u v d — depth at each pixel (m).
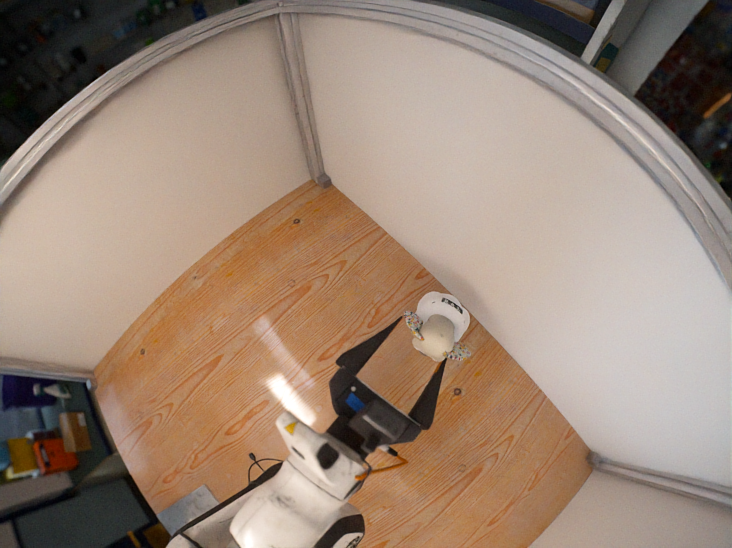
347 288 0.714
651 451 0.284
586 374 0.410
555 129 0.207
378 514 0.498
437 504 0.507
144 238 0.514
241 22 0.258
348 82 0.403
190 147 0.447
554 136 0.214
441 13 0.157
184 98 0.340
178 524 0.415
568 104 0.171
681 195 0.104
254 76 0.413
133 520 0.774
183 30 0.201
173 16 1.446
